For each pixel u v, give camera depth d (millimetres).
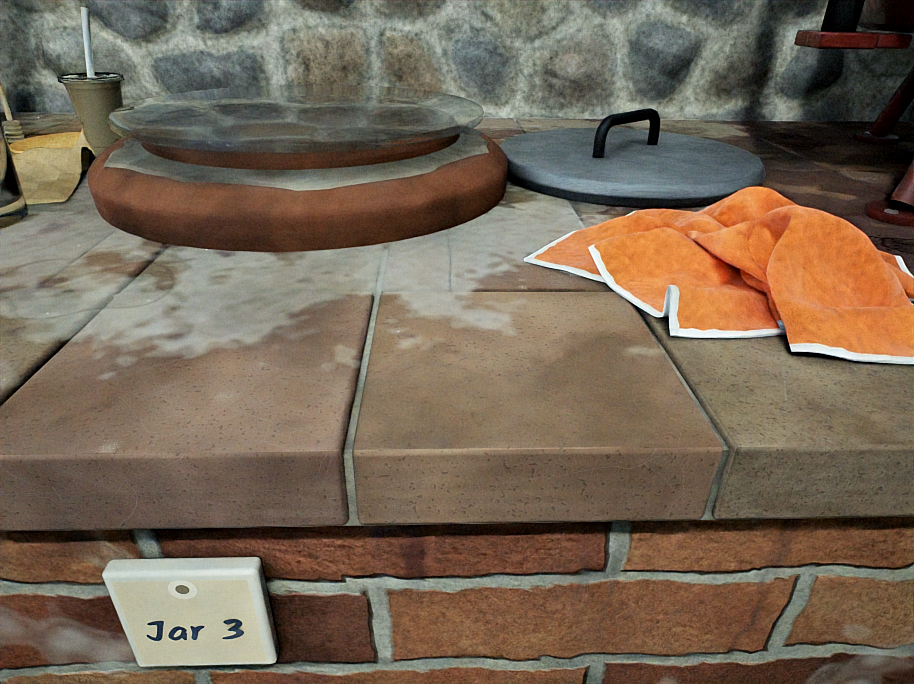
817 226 389
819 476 299
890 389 333
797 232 388
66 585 334
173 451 279
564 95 1061
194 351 355
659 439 291
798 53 1042
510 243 520
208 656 351
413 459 284
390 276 455
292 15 993
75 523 296
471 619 362
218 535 320
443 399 317
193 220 483
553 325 391
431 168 547
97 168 557
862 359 355
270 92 1048
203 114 680
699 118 1091
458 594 350
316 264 471
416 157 558
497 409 310
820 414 311
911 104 1084
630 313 408
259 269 461
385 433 292
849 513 313
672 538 334
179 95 1040
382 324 388
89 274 450
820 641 385
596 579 348
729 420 306
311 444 284
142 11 971
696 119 1092
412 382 331
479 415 306
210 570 319
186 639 342
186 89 1031
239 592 325
